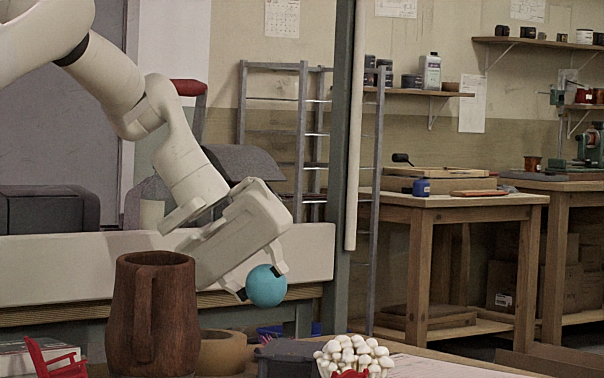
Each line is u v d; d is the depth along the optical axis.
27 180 5.157
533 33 6.923
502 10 7.047
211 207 1.929
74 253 1.994
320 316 6.272
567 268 6.848
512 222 7.247
